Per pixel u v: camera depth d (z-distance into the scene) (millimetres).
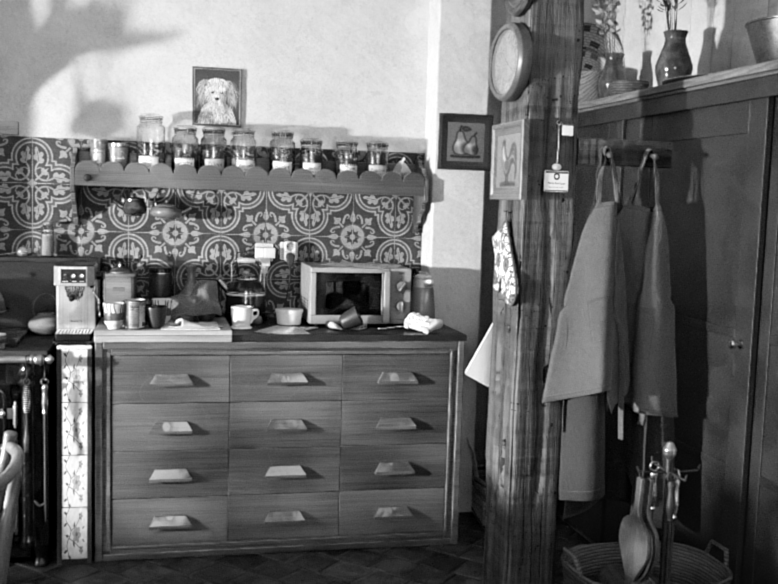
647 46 4497
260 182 4146
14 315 4067
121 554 3811
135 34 4170
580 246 3253
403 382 3964
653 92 3604
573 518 4385
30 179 4129
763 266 3043
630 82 4022
